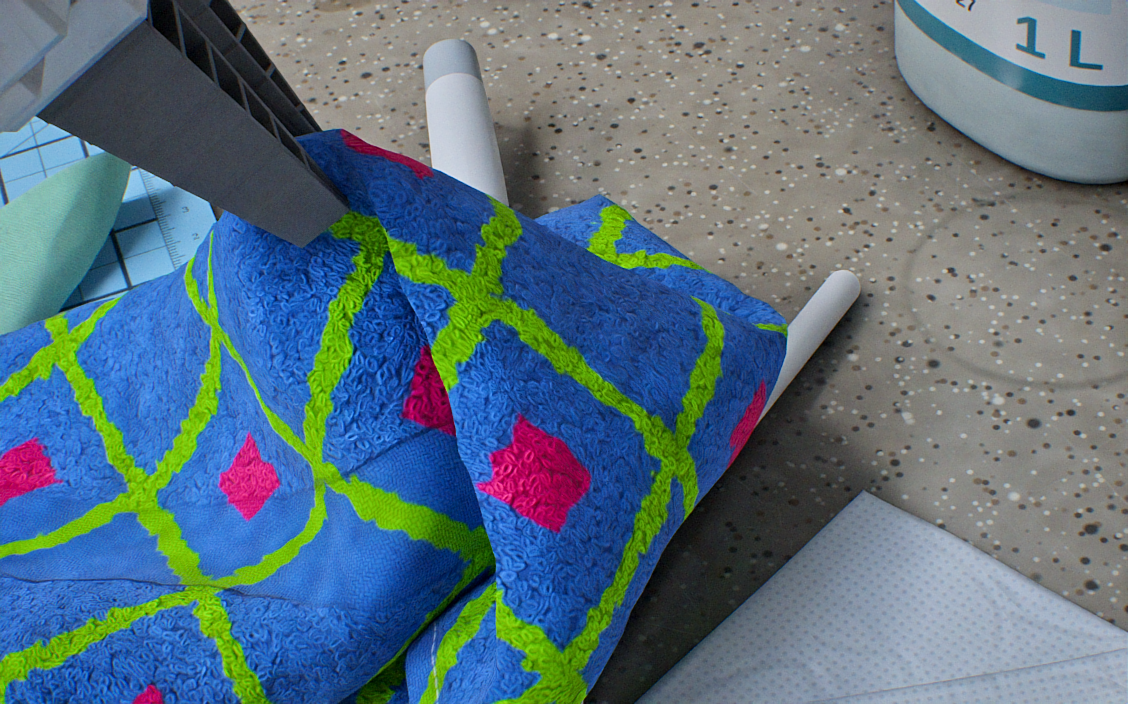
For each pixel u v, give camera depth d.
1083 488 0.465
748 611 0.449
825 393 0.496
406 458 0.404
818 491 0.474
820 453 0.482
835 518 0.467
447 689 0.405
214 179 0.377
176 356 0.459
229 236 0.402
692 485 0.409
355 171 0.390
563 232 0.488
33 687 0.408
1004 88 0.535
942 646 0.437
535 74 0.605
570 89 0.597
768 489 0.476
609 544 0.384
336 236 0.403
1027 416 0.484
